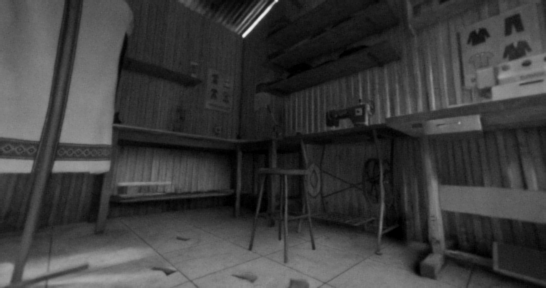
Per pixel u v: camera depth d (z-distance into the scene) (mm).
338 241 1474
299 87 2358
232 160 2967
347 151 1959
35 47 1068
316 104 2265
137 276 958
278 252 1256
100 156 1154
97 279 942
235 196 2229
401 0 1784
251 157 2944
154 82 2456
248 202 2866
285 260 1107
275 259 1154
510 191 1065
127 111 2247
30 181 1769
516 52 1288
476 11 1446
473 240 1317
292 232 1681
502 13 1353
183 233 1602
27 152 1002
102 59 1201
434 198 1179
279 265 1080
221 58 3121
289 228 1800
